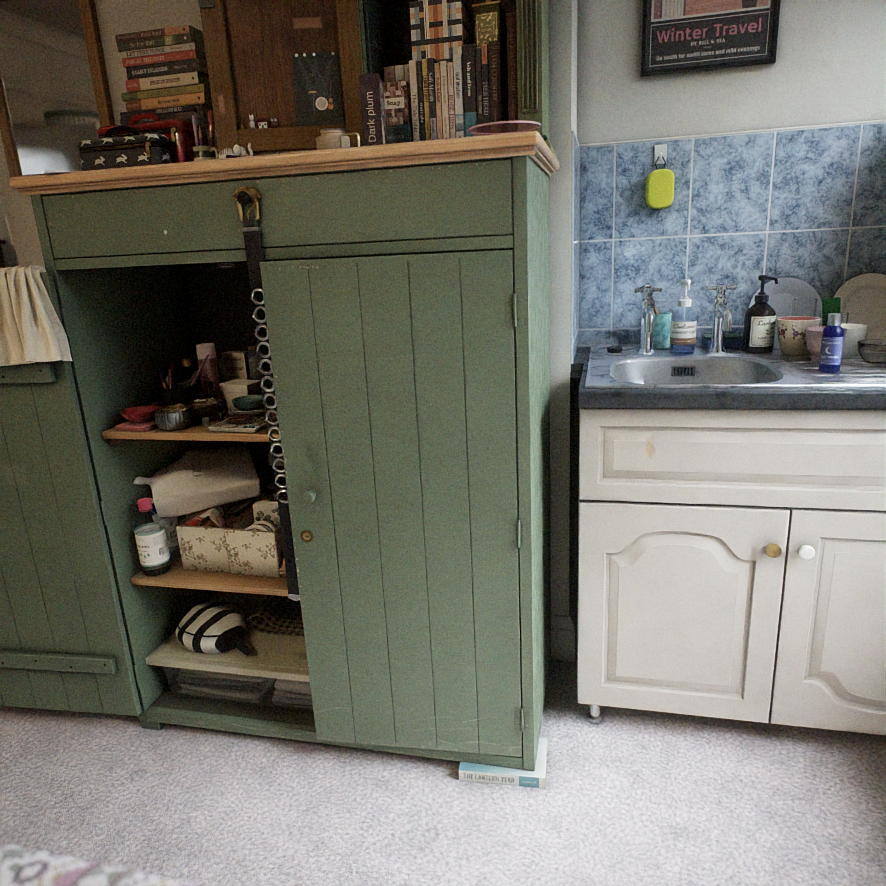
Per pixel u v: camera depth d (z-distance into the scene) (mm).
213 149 1535
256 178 1317
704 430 1445
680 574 1541
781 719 1585
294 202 1306
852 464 1390
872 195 1754
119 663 1720
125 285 1683
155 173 1328
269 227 1332
